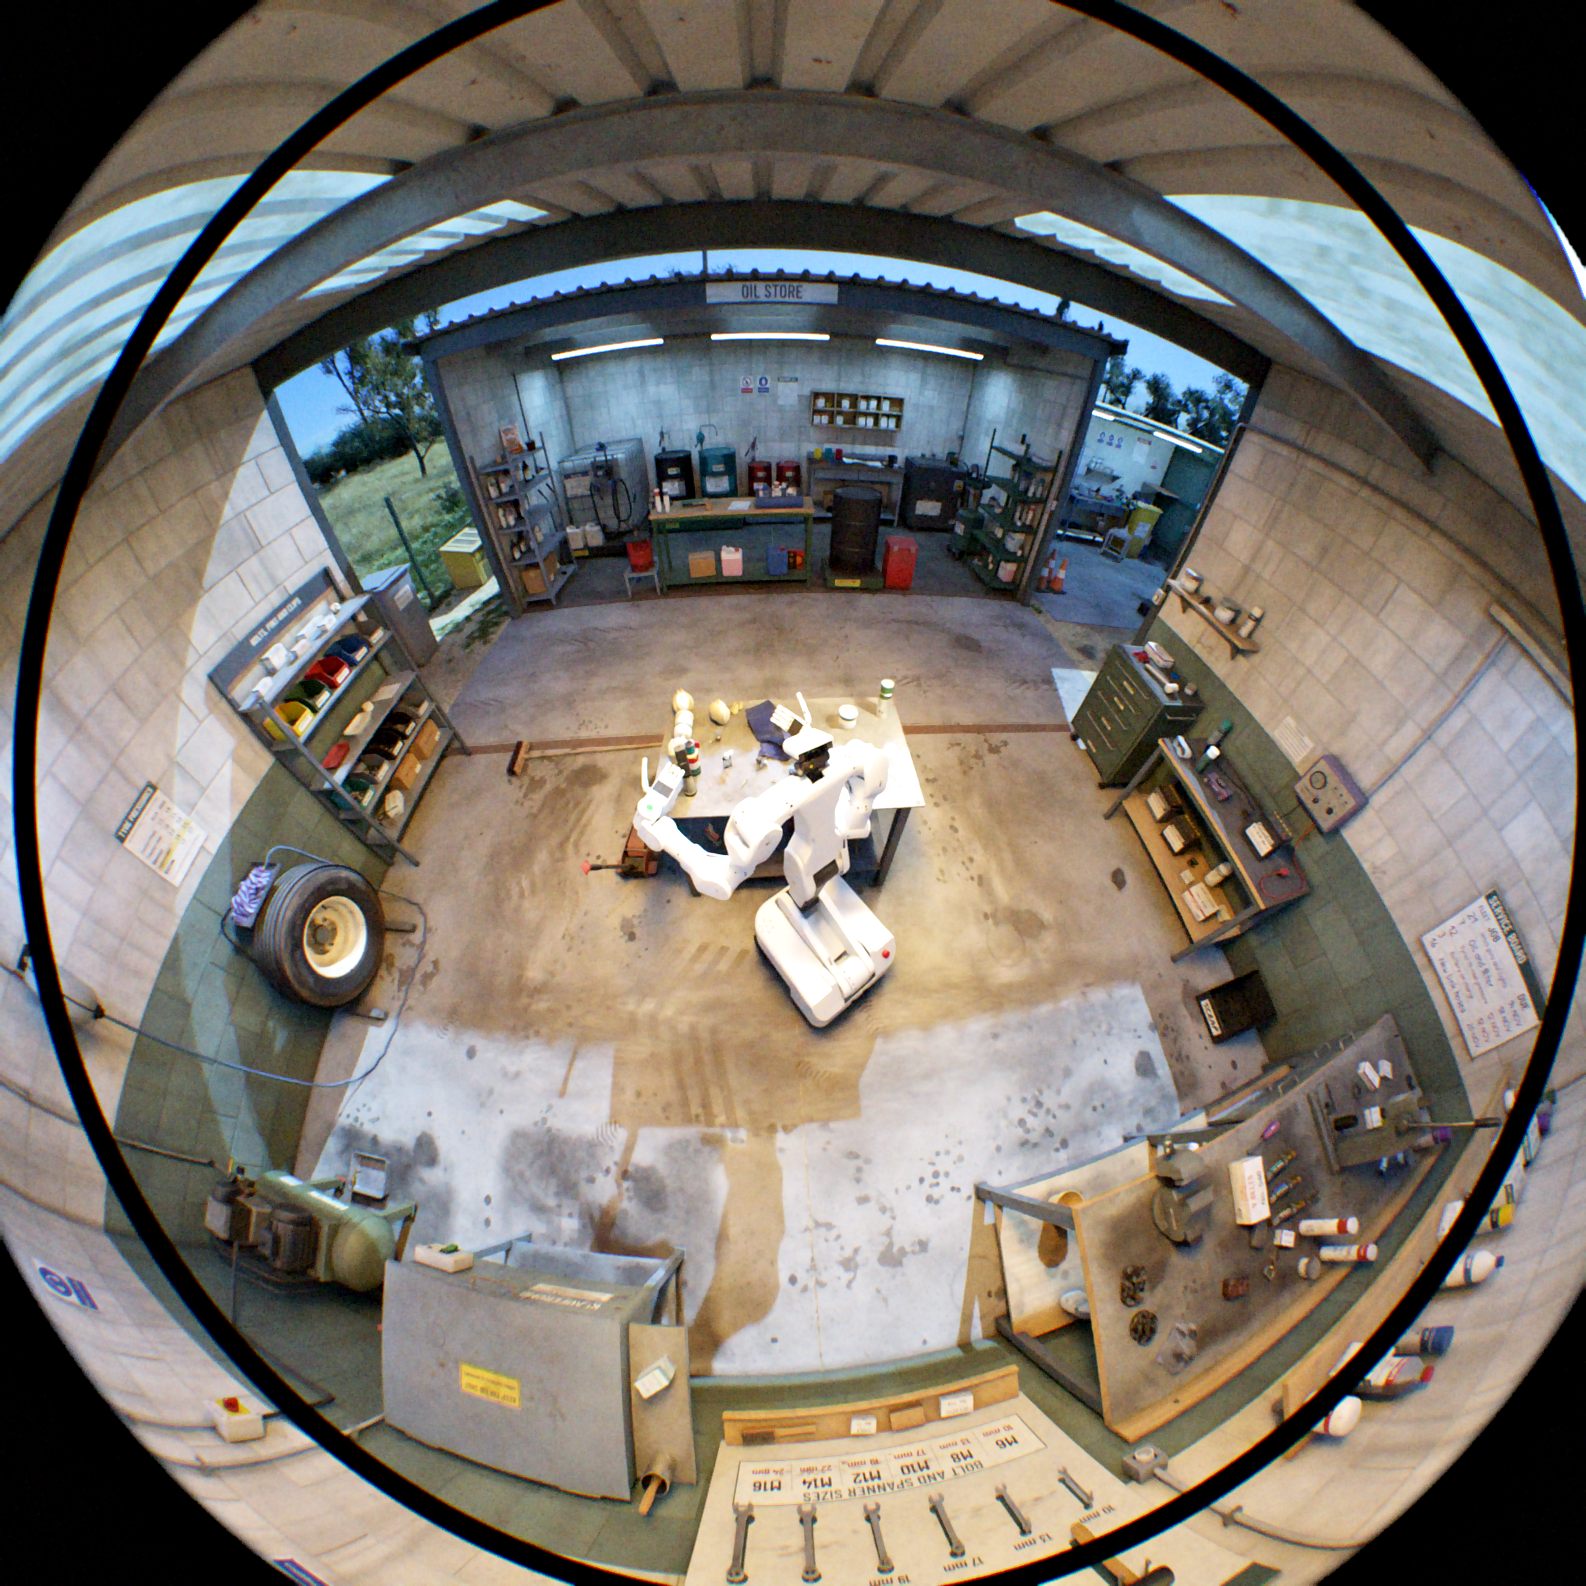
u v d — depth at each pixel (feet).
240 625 4.099
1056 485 12.845
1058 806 9.660
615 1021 6.465
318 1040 5.151
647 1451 1.598
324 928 5.210
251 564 4.116
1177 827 7.730
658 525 19.510
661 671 12.420
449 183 1.265
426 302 3.561
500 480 11.686
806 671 12.553
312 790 5.766
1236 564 6.458
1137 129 0.841
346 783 6.627
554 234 3.434
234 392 2.769
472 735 10.586
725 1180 5.096
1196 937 6.663
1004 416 15.162
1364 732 4.265
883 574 16.377
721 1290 4.112
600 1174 4.964
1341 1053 3.276
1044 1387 2.320
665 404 17.225
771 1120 5.679
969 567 18.297
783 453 19.639
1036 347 11.468
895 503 21.956
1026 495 13.679
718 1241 4.541
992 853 8.809
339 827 6.494
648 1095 5.783
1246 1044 5.875
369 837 7.206
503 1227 4.218
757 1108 5.782
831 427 18.813
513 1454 1.213
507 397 11.841
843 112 1.390
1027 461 12.817
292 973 4.167
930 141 1.524
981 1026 6.598
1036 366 12.308
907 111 1.336
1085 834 9.152
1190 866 7.689
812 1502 1.313
